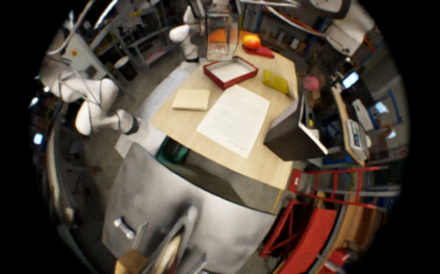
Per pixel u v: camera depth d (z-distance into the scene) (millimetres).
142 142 483
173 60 1916
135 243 115
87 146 1006
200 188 255
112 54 1733
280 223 698
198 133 332
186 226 129
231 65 483
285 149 248
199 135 330
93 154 977
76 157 704
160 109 363
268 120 362
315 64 174
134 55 2203
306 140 164
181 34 366
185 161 1117
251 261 574
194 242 179
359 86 292
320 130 1082
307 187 996
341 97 562
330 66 131
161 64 1867
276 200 958
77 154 746
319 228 334
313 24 1565
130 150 275
